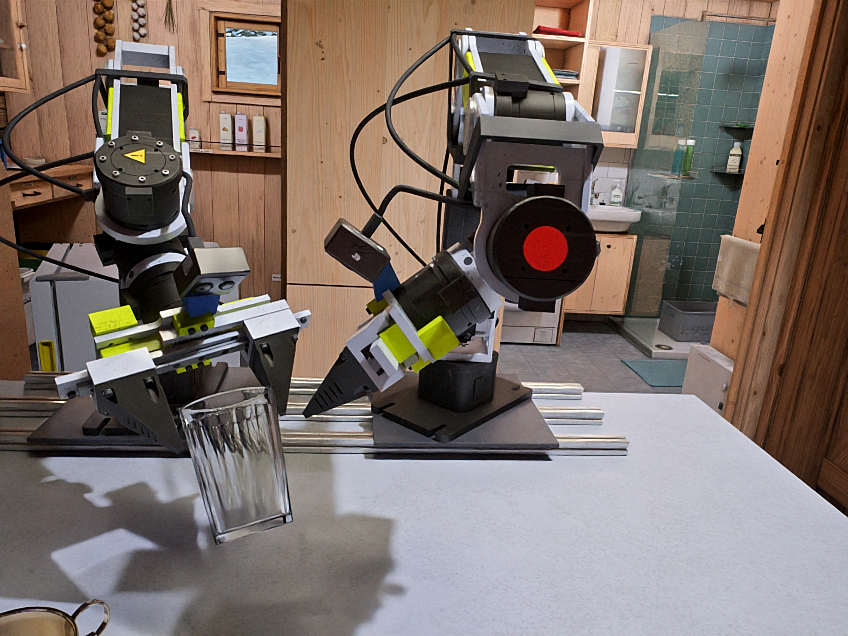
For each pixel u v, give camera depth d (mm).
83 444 712
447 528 620
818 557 615
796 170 2022
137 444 720
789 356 2124
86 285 1423
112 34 3704
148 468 688
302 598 515
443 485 695
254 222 4097
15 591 501
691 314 4031
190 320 486
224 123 3822
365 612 505
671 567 585
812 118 1969
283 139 1838
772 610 539
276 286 4235
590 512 664
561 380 3346
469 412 800
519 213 358
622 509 673
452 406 797
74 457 700
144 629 473
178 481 668
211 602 504
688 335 4074
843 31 1884
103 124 3760
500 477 720
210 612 493
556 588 547
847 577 588
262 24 3826
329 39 1386
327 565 556
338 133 1446
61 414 741
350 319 1578
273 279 4215
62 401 787
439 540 601
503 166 403
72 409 755
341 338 1590
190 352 498
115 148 478
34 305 1390
